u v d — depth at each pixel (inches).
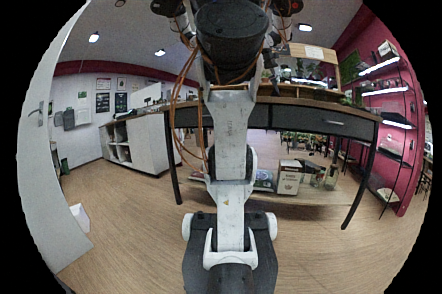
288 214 38.86
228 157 17.05
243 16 4.21
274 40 17.20
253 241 17.62
